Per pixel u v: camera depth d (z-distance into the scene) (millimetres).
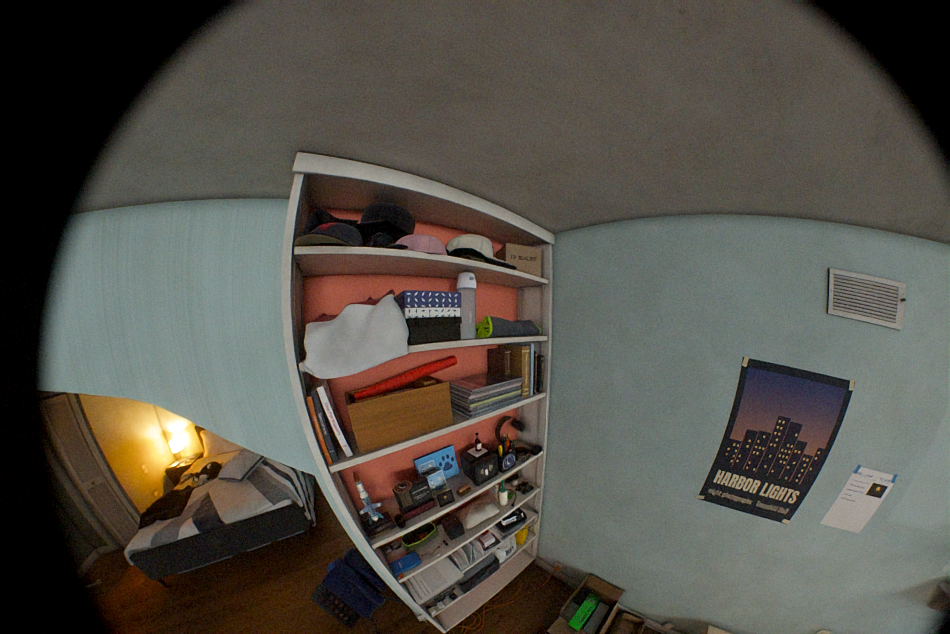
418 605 643
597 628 839
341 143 186
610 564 1002
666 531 748
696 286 543
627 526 898
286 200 257
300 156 156
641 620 807
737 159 174
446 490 827
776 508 392
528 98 177
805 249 231
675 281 590
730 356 512
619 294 752
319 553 1137
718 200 337
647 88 114
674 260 569
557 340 1003
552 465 1183
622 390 833
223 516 590
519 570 1373
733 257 419
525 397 995
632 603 905
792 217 223
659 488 766
